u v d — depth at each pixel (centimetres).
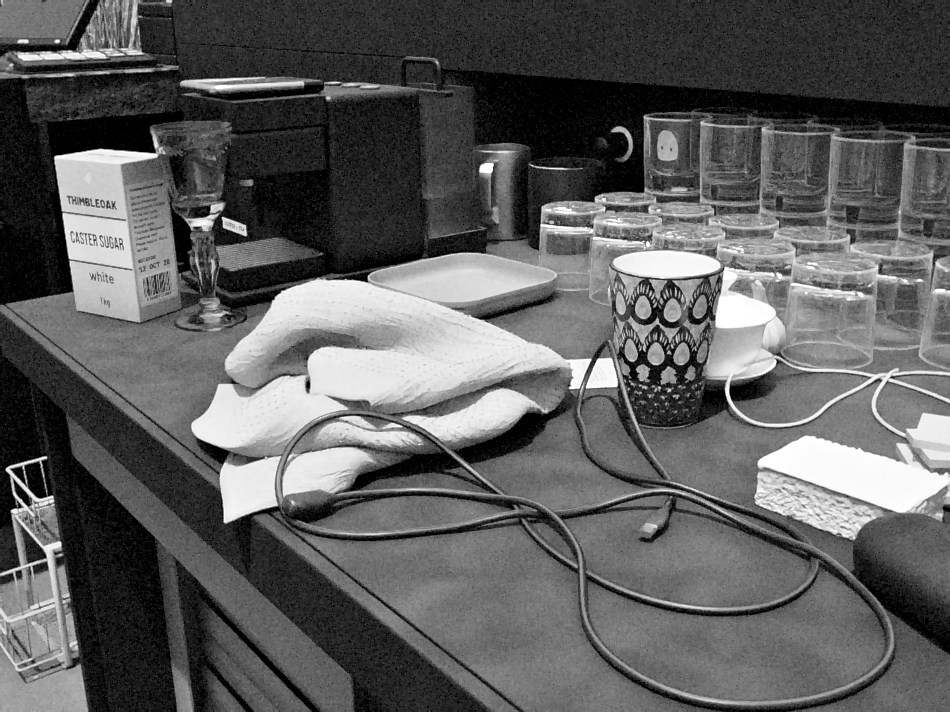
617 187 159.2
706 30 107.9
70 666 205.4
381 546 65.3
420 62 129.8
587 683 52.1
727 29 105.8
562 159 143.8
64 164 109.6
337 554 64.5
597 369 94.6
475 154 143.9
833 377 92.5
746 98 137.0
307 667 80.5
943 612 53.3
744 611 57.4
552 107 161.7
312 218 124.3
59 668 204.8
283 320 83.6
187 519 80.2
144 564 134.3
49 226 210.4
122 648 135.5
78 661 206.9
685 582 60.8
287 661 83.5
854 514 64.5
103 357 100.7
